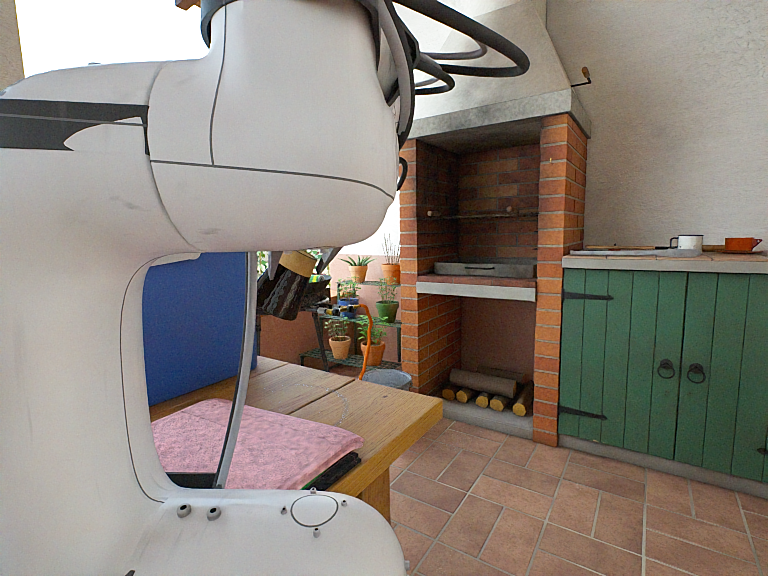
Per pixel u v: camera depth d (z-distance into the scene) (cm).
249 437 48.0
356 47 14.2
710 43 186.8
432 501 152.5
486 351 266.4
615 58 207.8
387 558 17.8
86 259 16.1
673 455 162.3
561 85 168.6
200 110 13.7
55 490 16.2
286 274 58.9
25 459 15.5
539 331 185.4
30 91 14.5
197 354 71.1
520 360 254.4
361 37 14.4
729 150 187.5
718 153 189.8
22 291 15.1
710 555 124.7
